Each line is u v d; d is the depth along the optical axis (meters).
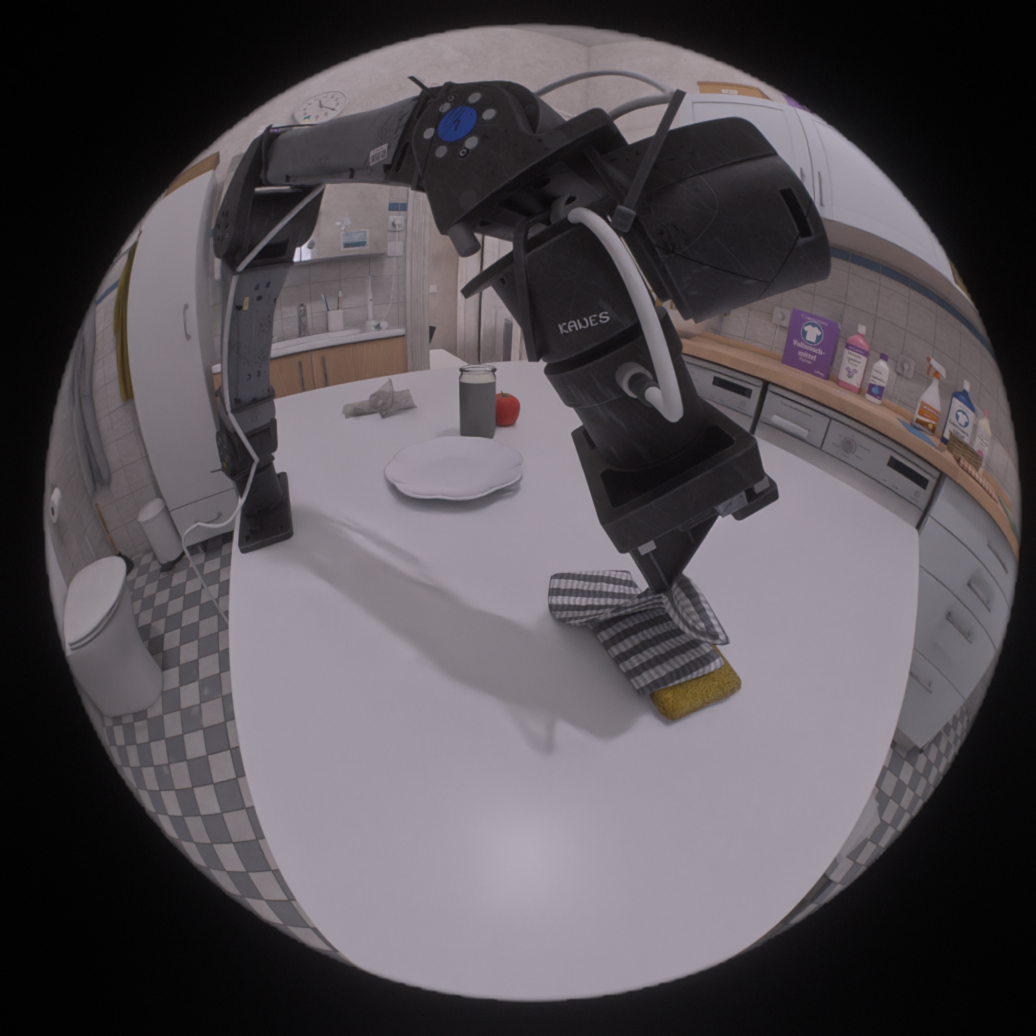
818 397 0.742
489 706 0.243
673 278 0.093
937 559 0.535
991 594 0.326
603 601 0.323
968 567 0.432
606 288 0.110
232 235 0.152
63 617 0.288
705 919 0.098
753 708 0.238
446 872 0.138
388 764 0.195
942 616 0.517
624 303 0.114
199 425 1.025
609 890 0.131
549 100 1.218
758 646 0.292
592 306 0.113
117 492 0.984
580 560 0.389
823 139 0.385
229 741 0.664
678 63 0.629
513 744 0.219
